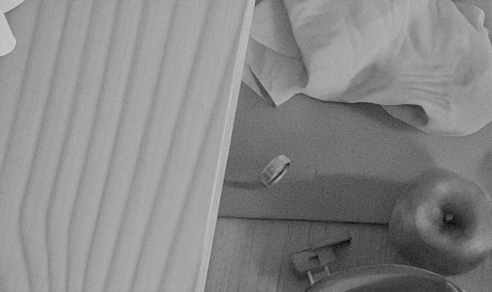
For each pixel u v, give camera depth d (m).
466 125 0.829
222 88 0.420
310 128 0.840
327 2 0.849
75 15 0.433
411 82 0.835
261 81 0.847
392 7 0.840
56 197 0.407
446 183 0.758
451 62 0.842
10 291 0.395
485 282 0.798
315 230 0.816
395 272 0.634
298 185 0.824
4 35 0.421
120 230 0.402
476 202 0.754
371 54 0.846
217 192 0.414
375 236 0.813
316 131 0.839
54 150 0.413
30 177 0.410
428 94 0.826
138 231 0.401
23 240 0.401
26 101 0.421
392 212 0.780
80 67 0.425
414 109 0.834
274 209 0.818
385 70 0.846
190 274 0.395
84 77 0.424
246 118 0.844
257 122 0.843
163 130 0.415
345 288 0.653
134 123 0.416
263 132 0.840
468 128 0.830
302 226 0.817
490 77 0.836
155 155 0.411
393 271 0.634
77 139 0.415
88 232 0.402
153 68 0.424
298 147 0.835
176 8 0.433
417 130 0.837
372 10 0.839
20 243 0.401
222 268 0.808
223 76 0.422
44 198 0.407
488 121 0.832
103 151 0.413
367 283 0.651
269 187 0.824
